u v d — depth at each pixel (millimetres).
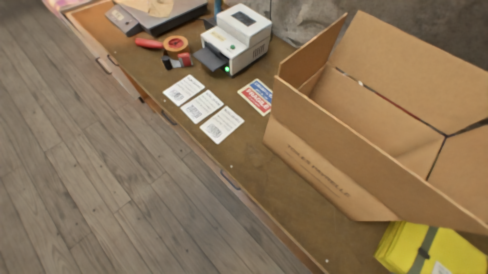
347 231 538
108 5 990
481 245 542
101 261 1172
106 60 1255
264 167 615
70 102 1715
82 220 1273
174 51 777
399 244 477
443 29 527
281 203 564
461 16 489
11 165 1417
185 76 784
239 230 1302
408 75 456
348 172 395
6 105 1659
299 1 763
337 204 542
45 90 1761
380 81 505
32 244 1192
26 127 1571
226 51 703
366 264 503
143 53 834
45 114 1640
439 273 451
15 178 1374
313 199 575
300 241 519
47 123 1601
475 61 523
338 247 518
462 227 262
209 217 1329
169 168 1479
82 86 1810
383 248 500
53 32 2150
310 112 331
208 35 742
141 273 1156
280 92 356
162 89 744
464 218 246
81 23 906
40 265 1145
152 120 1677
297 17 814
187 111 701
